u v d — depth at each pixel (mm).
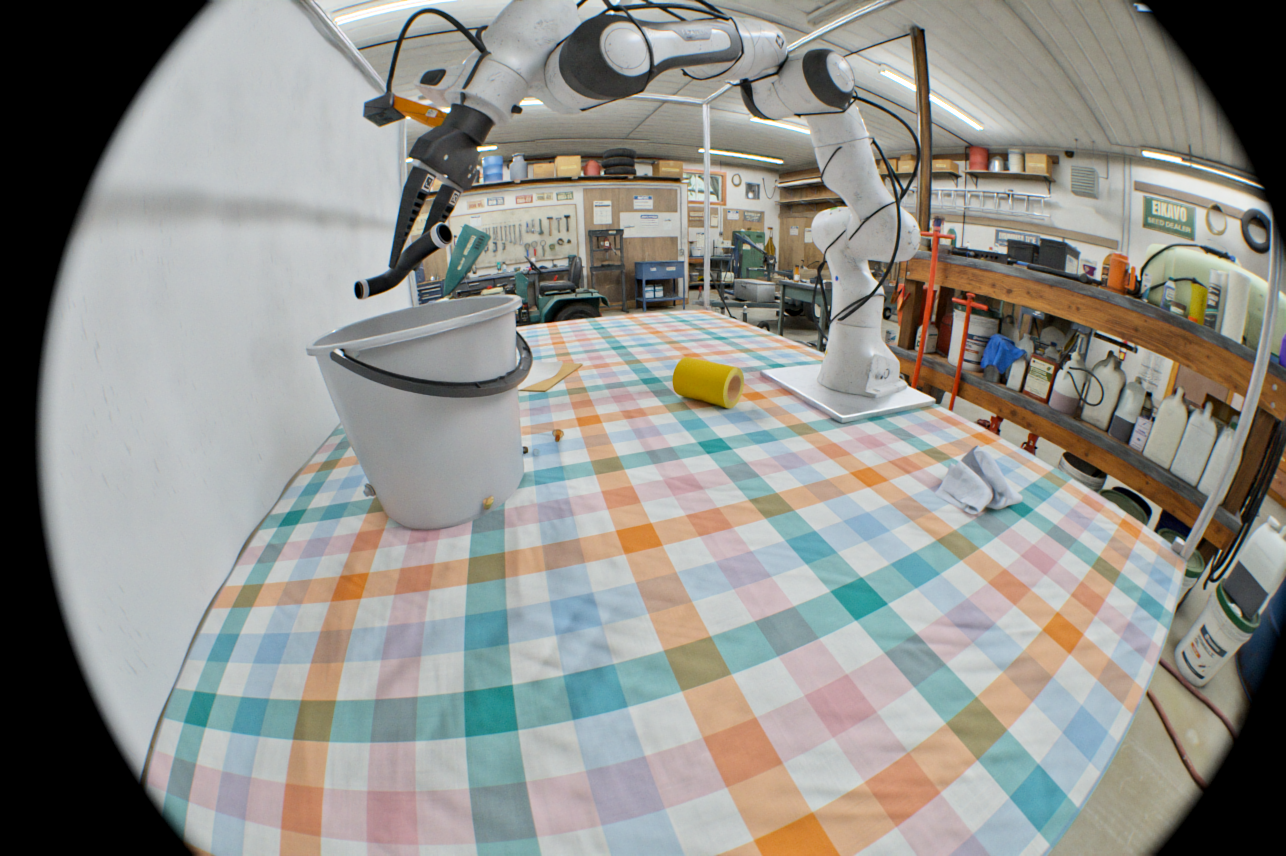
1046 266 1480
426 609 327
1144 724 500
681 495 511
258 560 339
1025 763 161
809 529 443
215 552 287
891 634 302
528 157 7790
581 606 348
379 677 250
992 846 116
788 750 221
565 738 231
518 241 6146
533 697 260
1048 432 1506
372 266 968
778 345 1223
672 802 191
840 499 493
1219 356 575
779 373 916
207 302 297
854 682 265
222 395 344
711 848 161
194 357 282
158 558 185
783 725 240
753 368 998
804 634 314
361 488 509
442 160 312
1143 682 164
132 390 166
